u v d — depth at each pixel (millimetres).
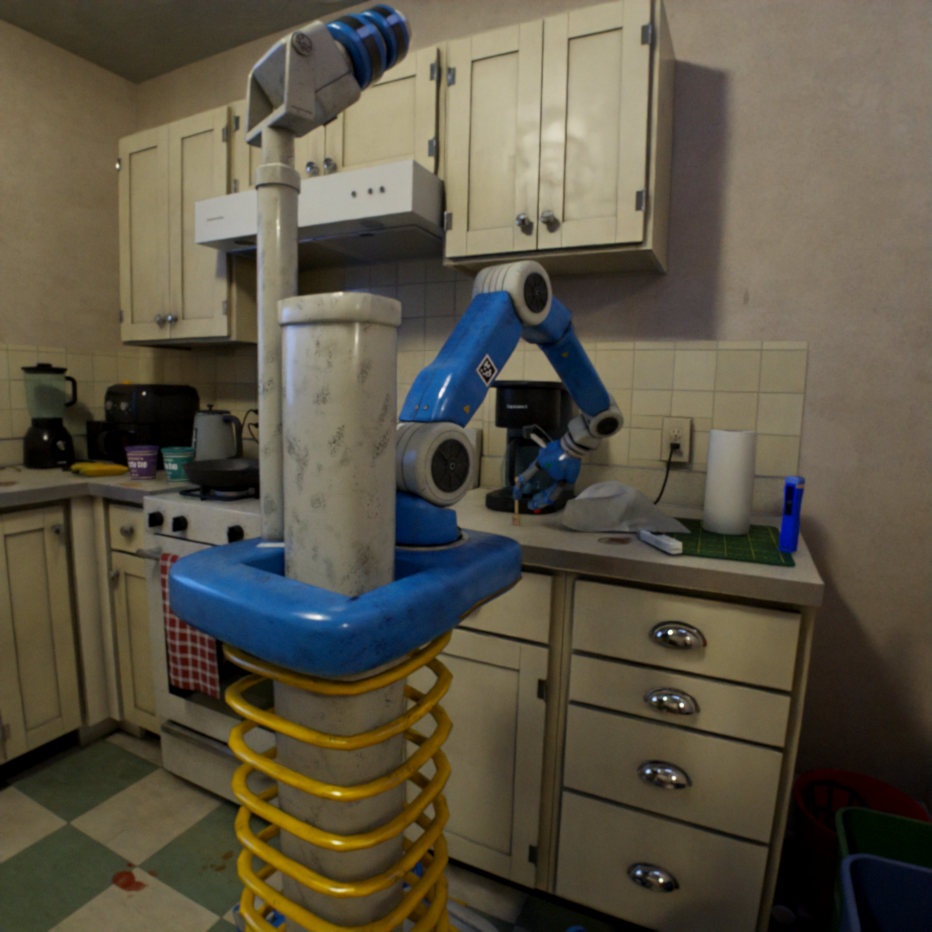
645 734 1111
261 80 739
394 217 1428
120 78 2332
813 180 1394
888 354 1366
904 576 1397
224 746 1555
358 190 1433
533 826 1239
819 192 1392
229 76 2168
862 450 1412
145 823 1553
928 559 1371
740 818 1047
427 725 1342
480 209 1455
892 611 1416
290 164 726
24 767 1737
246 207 1596
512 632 1213
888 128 1311
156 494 1655
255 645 573
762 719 1015
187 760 1664
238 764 1514
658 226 1371
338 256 1825
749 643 1013
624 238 1304
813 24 1351
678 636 1042
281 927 818
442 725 689
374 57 762
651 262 1488
